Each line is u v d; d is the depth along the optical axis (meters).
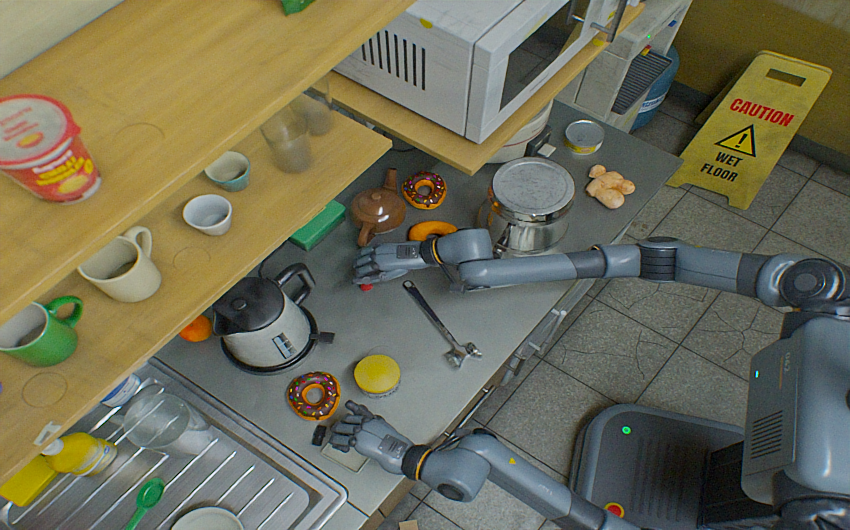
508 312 1.500
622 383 2.287
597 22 1.263
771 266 1.193
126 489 1.334
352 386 1.423
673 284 2.455
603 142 1.713
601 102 1.996
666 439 1.959
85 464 1.271
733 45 2.493
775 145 2.359
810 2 2.210
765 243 2.533
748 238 2.542
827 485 0.963
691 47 2.602
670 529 1.850
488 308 1.504
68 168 0.706
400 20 1.029
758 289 1.206
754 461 1.130
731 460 1.769
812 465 0.973
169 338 1.046
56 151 0.674
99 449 1.287
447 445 1.243
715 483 1.832
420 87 1.143
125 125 0.812
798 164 2.695
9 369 1.012
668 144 2.739
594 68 1.902
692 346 2.348
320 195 1.152
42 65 0.854
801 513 0.977
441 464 1.167
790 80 2.257
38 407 0.986
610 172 1.632
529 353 2.157
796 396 1.047
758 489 1.110
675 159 1.689
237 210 1.138
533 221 1.401
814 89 2.173
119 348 1.027
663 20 1.790
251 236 1.115
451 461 1.168
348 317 1.494
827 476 0.962
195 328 1.432
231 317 1.262
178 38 0.876
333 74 1.274
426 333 1.477
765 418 1.132
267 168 1.177
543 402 2.256
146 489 1.328
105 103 0.827
